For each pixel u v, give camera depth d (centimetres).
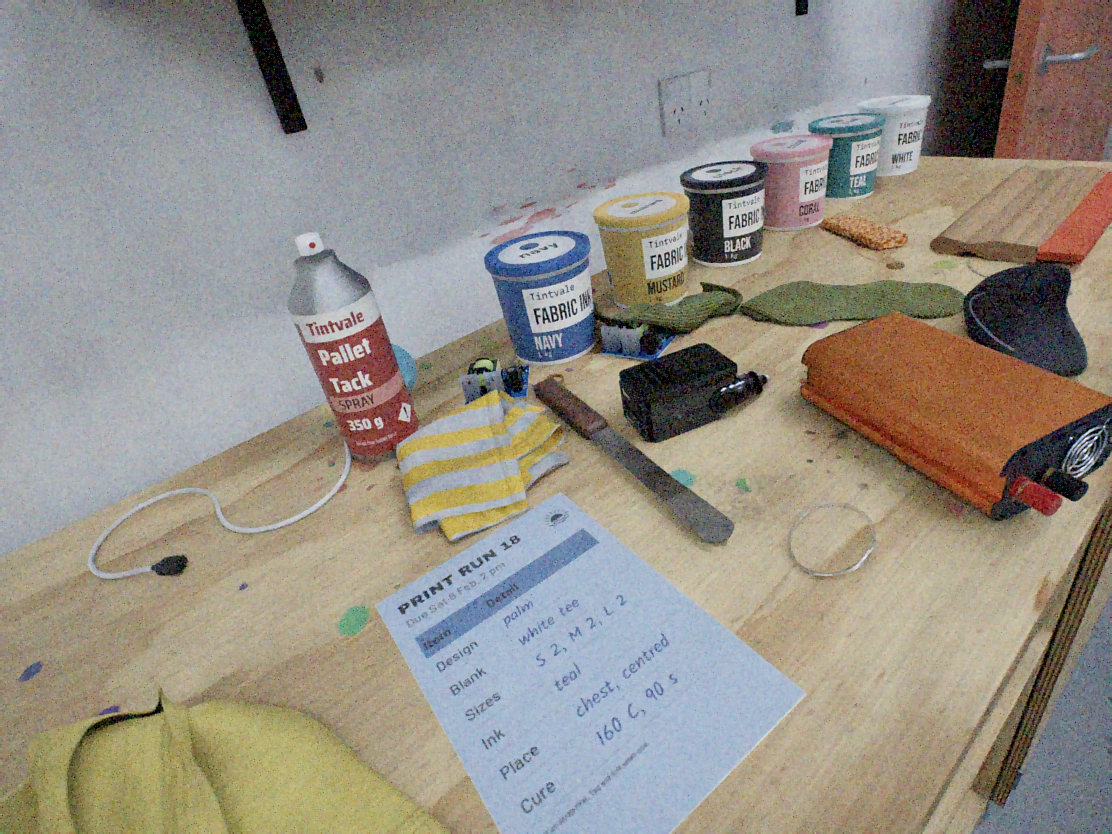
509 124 69.5
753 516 39.2
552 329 59.3
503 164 70.5
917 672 28.6
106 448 53.1
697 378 46.4
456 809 26.8
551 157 74.5
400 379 51.2
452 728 30.0
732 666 30.4
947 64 135.5
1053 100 127.0
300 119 54.4
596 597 35.6
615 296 71.0
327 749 28.7
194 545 46.1
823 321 59.6
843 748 26.3
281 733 29.1
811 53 102.0
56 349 48.8
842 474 41.1
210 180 52.4
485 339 69.9
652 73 80.9
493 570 38.8
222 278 55.2
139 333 52.3
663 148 86.2
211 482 53.4
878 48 115.0
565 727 29.1
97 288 49.4
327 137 57.4
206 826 25.3
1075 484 32.6
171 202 51.0
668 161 87.6
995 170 92.4
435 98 63.1
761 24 91.8
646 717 28.9
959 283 62.2
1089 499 35.6
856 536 36.3
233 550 44.9
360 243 62.5
